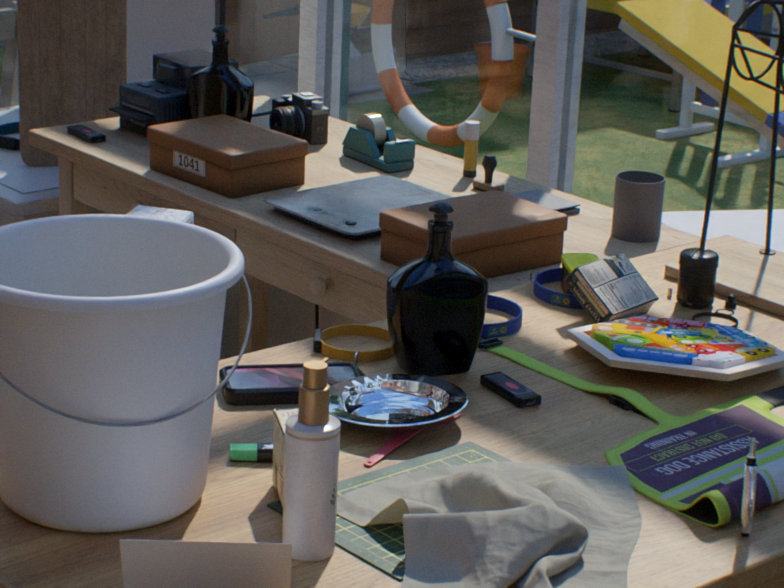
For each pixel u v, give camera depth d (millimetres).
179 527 2060
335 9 4163
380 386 2415
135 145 3621
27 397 1945
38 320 1932
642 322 2656
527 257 2992
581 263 2817
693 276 2778
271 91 7939
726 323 2743
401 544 2036
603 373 2538
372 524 2070
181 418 2017
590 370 2547
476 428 2347
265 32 8390
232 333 4378
